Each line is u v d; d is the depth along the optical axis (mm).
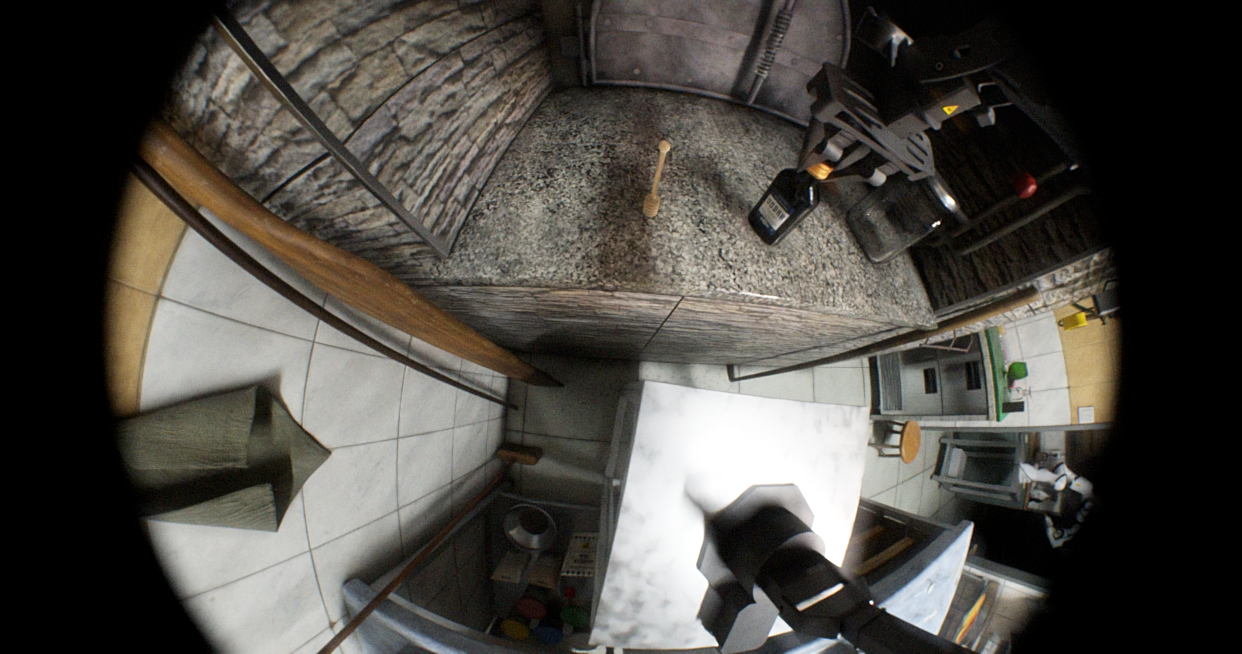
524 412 1161
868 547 453
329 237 196
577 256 279
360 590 176
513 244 284
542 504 868
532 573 648
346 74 63
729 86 363
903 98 52
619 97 392
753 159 341
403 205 185
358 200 151
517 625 583
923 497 875
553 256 279
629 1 213
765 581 168
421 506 480
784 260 283
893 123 69
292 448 172
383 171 146
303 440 197
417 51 107
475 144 261
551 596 734
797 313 396
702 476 280
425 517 484
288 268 180
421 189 202
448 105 184
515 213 298
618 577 240
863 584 93
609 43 304
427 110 161
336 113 75
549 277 272
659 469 284
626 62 346
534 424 1145
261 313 141
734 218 299
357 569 215
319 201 133
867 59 168
